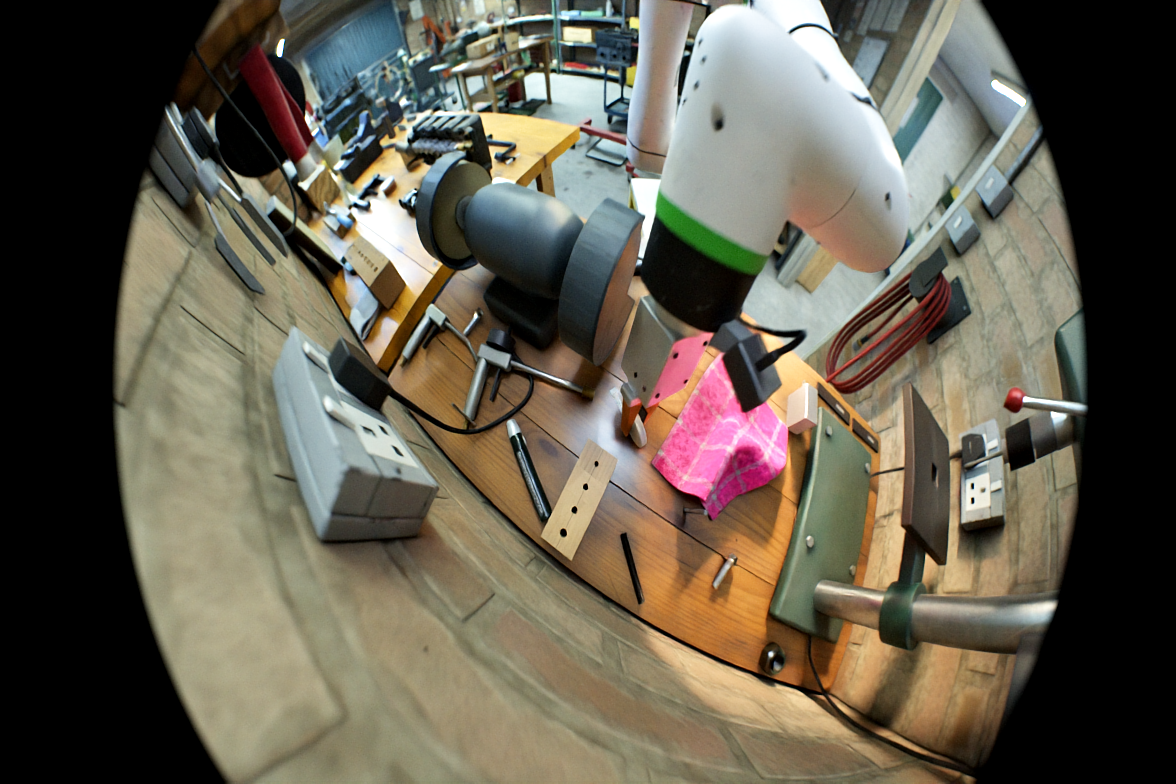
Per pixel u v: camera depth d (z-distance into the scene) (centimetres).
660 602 31.5
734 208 12.6
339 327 36.8
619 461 37.9
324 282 52.7
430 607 10.3
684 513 35.5
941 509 13.0
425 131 48.2
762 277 164.4
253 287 9.6
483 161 54.0
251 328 8.5
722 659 30.3
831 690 24.3
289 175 52.2
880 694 14.0
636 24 201.2
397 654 6.2
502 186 30.5
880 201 9.0
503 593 17.7
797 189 11.2
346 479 7.8
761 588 31.4
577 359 42.8
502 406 40.1
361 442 10.3
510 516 35.0
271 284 15.1
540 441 38.6
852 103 6.9
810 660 24.5
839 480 33.5
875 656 19.5
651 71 35.6
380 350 43.2
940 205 103.3
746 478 34.7
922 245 32.0
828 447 35.5
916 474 14.9
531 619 17.0
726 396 40.7
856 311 64.1
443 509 22.3
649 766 7.8
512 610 16.2
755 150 10.2
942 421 22.4
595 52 281.2
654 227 18.2
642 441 34.7
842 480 33.5
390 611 7.7
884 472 32.9
